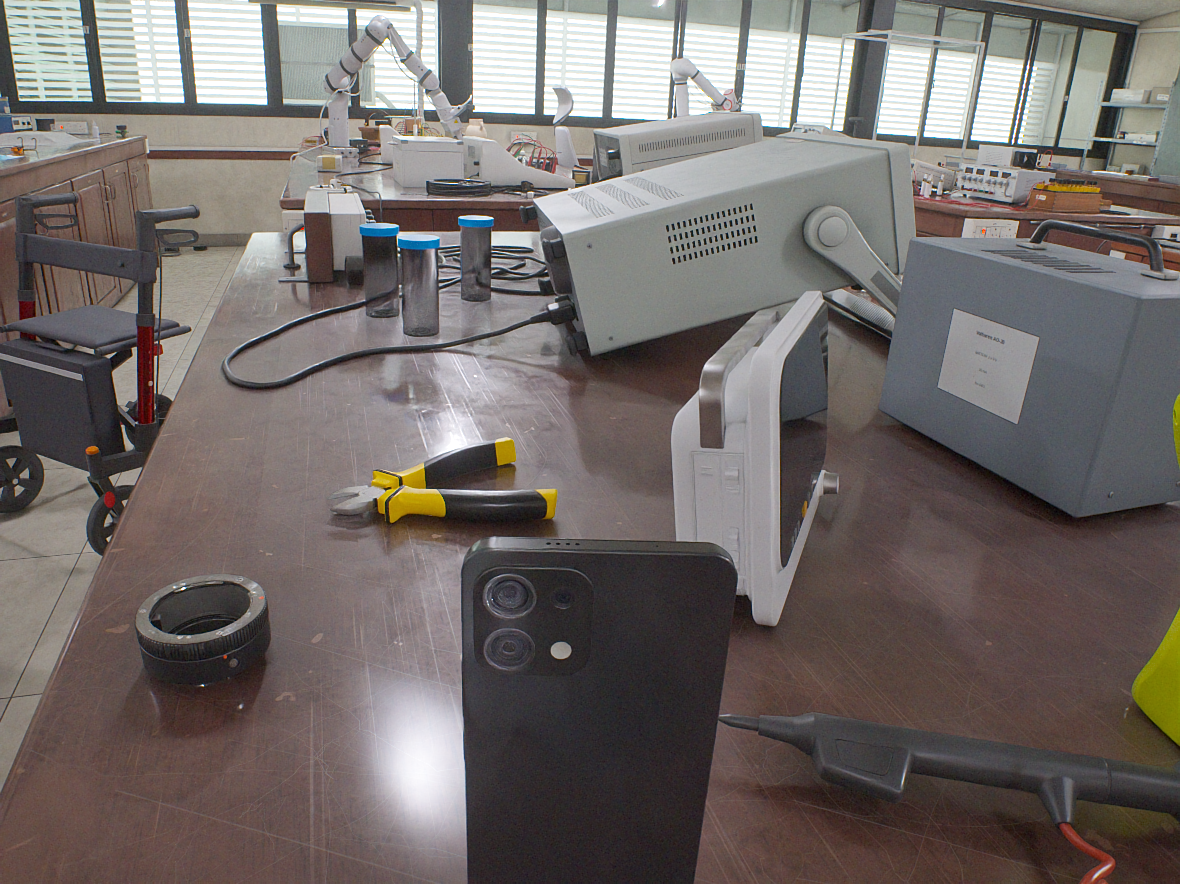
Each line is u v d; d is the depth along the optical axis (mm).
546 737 241
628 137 1248
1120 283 569
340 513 553
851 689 417
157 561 496
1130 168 8399
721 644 230
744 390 483
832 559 541
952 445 707
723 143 1273
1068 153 8606
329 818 326
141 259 1988
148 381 2076
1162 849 326
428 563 512
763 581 441
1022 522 605
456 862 310
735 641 452
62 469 2599
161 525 538
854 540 567
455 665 421
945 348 705
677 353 981
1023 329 625
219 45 6901
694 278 895
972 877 312
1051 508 630
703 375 436
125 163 4740
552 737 241
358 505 555
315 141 5037
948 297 697
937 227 3170
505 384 843
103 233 4184
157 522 541
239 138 6229
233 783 339
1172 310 545
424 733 374
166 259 5897
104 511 2033
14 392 2153
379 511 561
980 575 530
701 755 246
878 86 7650
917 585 515
